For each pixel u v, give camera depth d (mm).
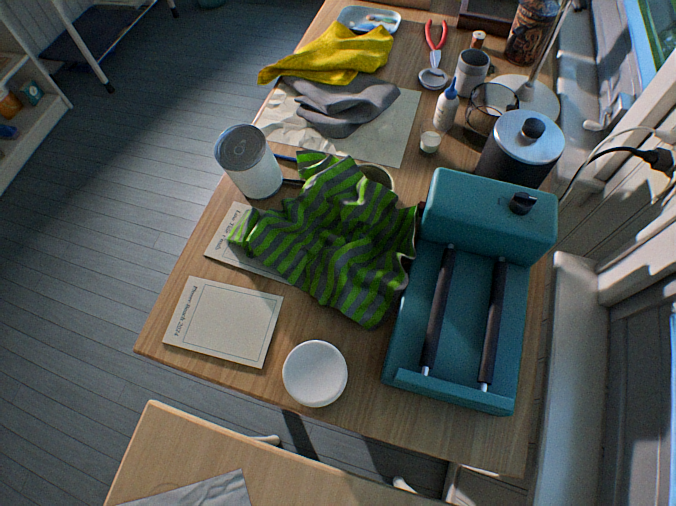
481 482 812
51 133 1764
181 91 1847
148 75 1923
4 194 1600
